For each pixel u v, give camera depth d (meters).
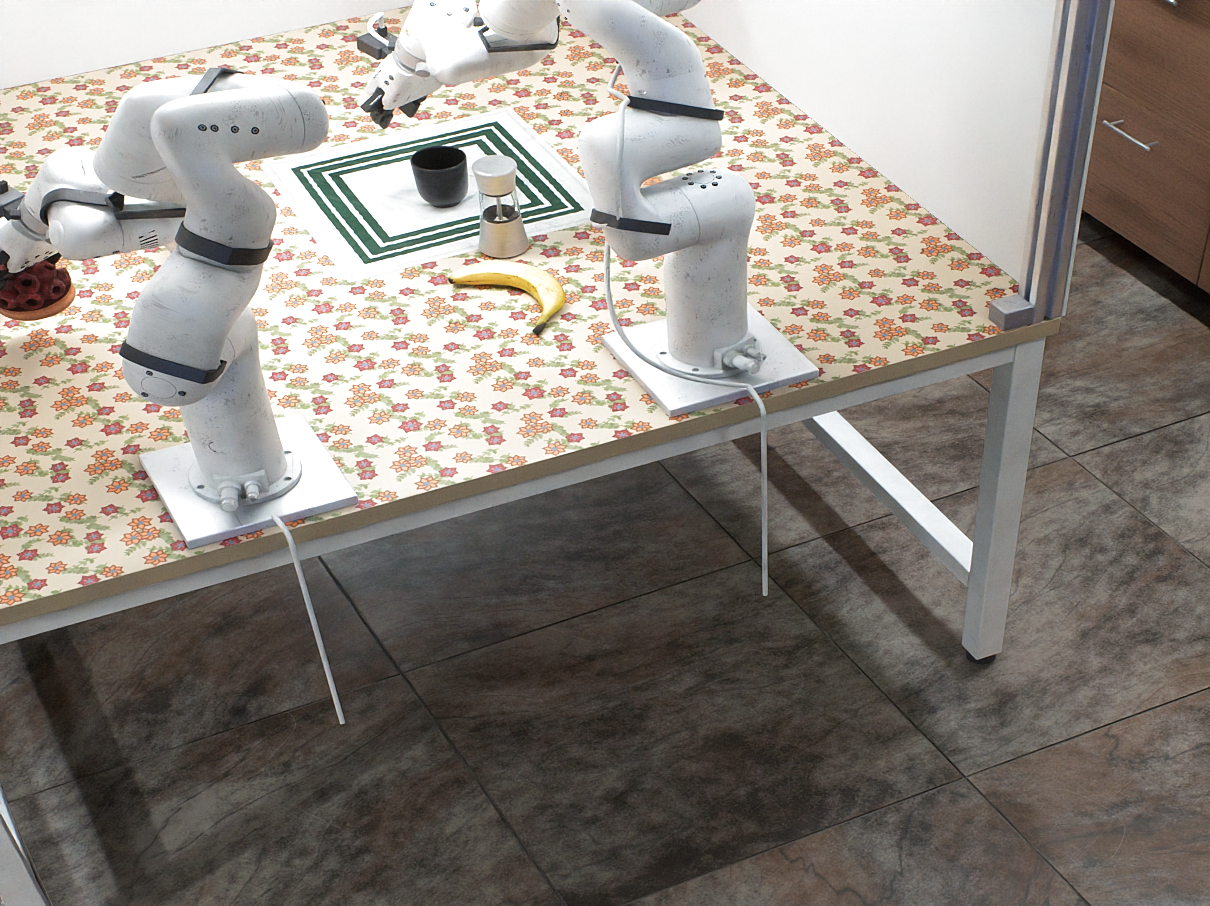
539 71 3.199
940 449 3.612
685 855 2.915
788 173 2.927
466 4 2.599
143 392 2.159
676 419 2.486
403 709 3.166
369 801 3.021
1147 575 3.334
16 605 2.275
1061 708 3.109
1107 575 3.337
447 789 3.033
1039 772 3.010
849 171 2.924
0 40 3.161
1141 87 3.704
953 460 3.587
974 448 3.611
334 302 2.717
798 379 2.527
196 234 2.065
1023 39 2.439
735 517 3.491
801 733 3.090
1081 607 3.281
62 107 3.169
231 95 2.019
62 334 2.685
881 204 2.851
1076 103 2.359
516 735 3.112
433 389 2.555
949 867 2.879
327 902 2.878
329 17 3.352
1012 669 3.178
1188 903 2.816
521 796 3.016
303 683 3.221
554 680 3.201
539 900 2.864
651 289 2.710
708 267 2.401
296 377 2.588
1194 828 2.918
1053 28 2.297
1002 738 3.066
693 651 3.239
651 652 3.241
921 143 2.769
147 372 2.129
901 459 3.595
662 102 2.277
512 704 3.164
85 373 2.614
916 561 3.383
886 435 3.650
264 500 2.369
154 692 3.220
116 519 2.382
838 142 2.989
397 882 2.900
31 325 2.704
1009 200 2.619
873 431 3.661
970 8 2.519
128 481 2.436
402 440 2.476
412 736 3.120
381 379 2.577
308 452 2.441
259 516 2.351
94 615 2.348
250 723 3.161
